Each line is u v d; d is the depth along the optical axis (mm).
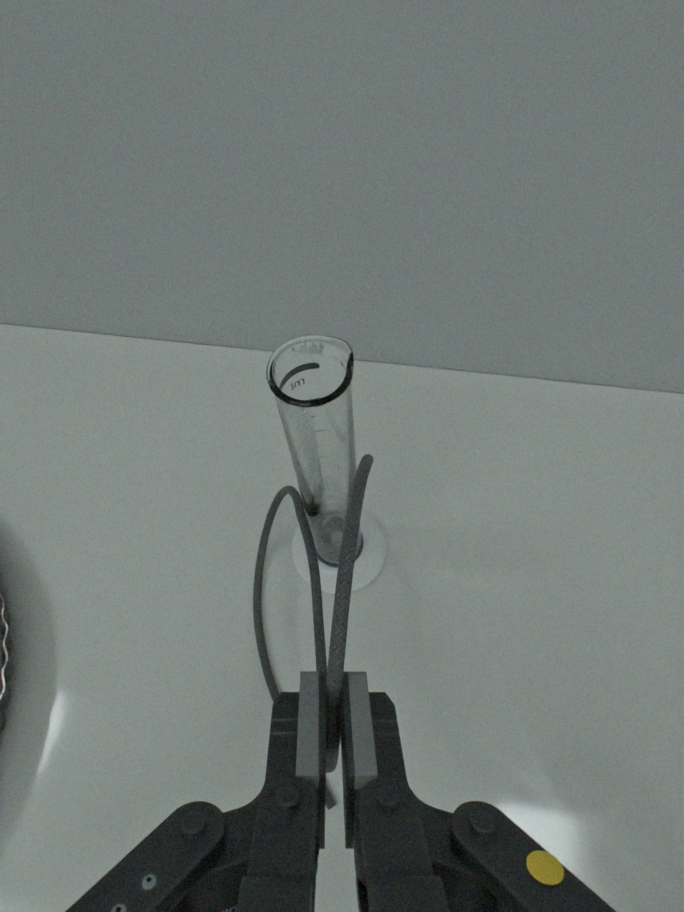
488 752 291
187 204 312
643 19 205
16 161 307
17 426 398
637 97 227
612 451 360
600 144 246
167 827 120
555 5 206
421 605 326
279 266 339
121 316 407
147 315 401
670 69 217
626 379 372
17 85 269
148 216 324
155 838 118
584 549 334
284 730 151
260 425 385
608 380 376
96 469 379
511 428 372
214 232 326
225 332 402
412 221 296
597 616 317
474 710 300
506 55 223
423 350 382
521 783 284
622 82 224
